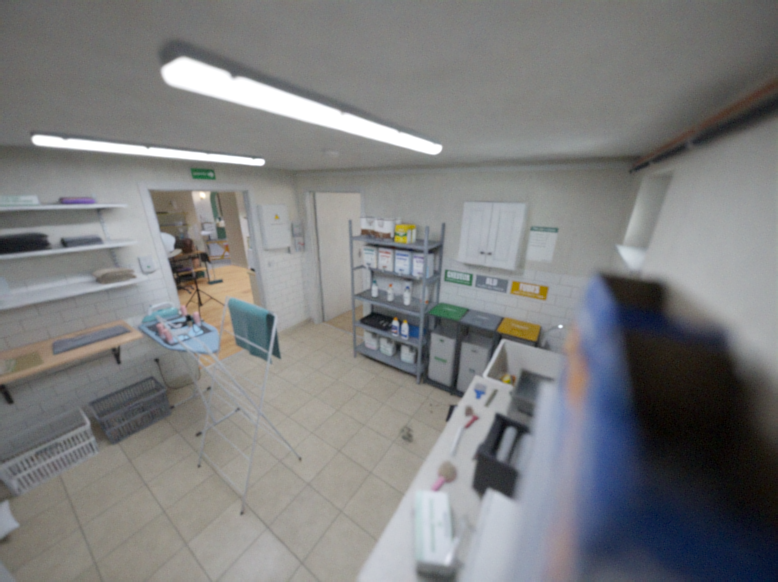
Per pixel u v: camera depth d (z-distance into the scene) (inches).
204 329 94.86
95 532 67.97
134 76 26.50
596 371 8.33
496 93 29.65
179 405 108.07
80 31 18.98
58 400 90.66
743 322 19.62
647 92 28.78
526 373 61.12
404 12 16.47
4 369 70.29
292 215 151.38
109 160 89.61
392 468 84.64
